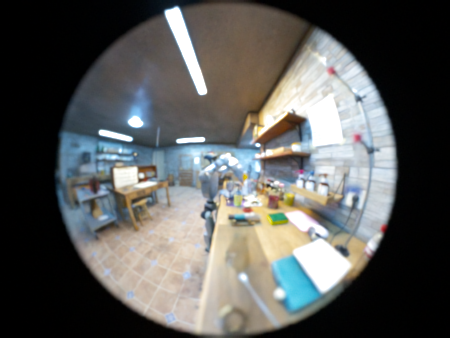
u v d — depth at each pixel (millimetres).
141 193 1025
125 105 647
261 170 1367
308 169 449
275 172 936
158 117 1342
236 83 749
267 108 1009
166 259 540
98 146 1036
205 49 303
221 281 103
